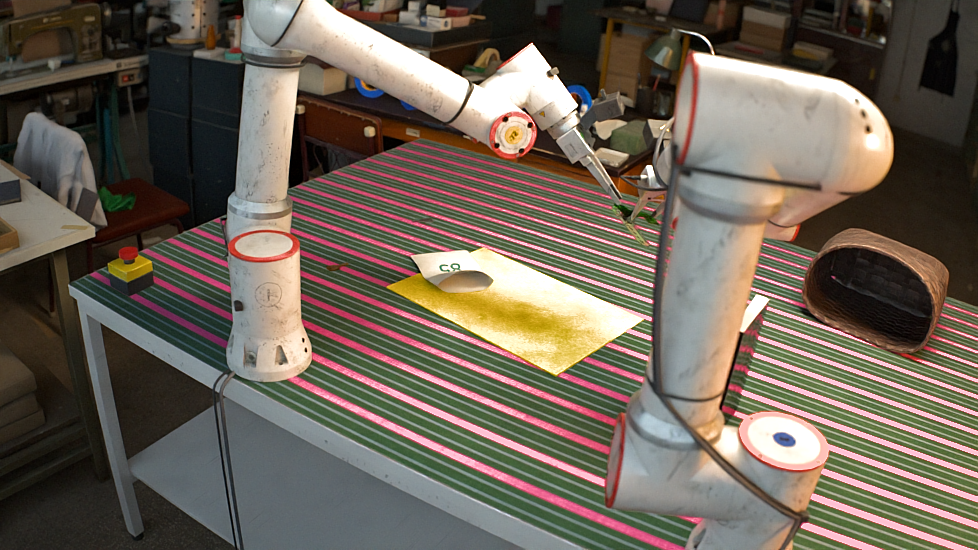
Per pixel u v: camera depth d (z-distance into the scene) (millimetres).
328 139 2687
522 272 1709
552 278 1697
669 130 1304
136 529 1795
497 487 1104
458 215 1963
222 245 1700
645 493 885
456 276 1662
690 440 850
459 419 1237
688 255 783
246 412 1986
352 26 1100
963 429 1304
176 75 3113
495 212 2003
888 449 1241
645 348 1480
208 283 1543
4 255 1490
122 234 2417
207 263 1618
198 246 1686
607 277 1733
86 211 2208
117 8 4571
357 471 1837
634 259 1831
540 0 8489
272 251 1218
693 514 901
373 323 1470
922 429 1299
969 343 1616
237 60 2962
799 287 1787
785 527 894
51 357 2458
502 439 1203
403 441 1175
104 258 3137
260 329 1242
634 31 7448
